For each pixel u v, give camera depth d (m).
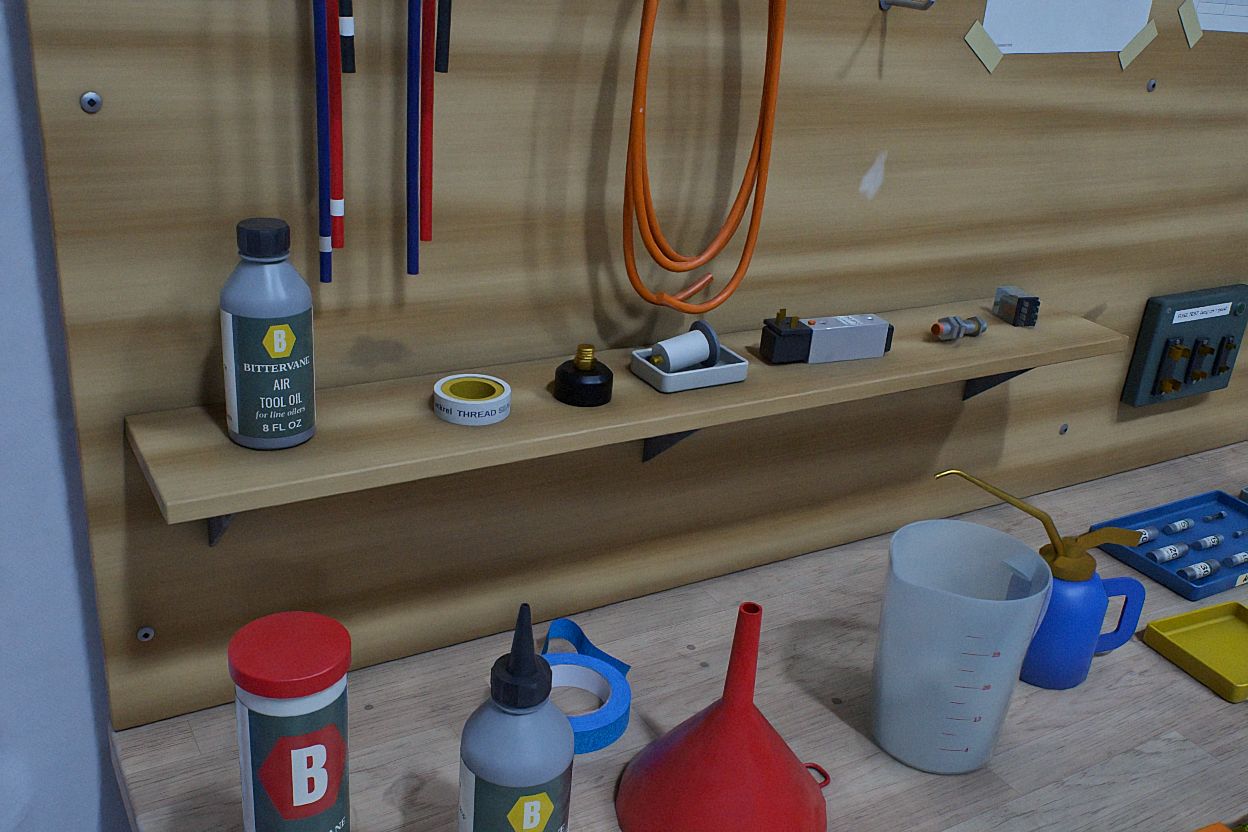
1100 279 1.241
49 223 0.765
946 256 1.109
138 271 0.744
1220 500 1.345
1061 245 1.187
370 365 0.851
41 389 0.803
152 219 0.736
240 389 0.727
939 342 1.028
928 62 1.005
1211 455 1.478
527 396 0.853
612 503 1.020
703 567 1.108
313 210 0.785
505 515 0.966
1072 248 1.198
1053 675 0.996
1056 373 1.266
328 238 0.771
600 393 0.843
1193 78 1.189
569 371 0.844
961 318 1.093
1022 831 0.845
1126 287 1.269
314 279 0.804
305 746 0.584
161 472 0.708
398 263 0.831
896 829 0.837
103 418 0.769
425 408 0.820
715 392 0.887
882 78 0.986
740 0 0.888
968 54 1.024
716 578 1.124
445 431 0.789
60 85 0.681
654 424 0.836
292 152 0.763
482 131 0.824
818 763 0.894
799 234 1.007
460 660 0.976
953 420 1.209
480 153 0.830
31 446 0.814
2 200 0.746
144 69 0.700
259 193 0.763
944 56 1.011
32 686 0.883
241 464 0.725
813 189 0.996
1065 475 1.350
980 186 1.095
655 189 0.915
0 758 0.893
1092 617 0.976
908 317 1.084
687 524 1.075
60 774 0.924
